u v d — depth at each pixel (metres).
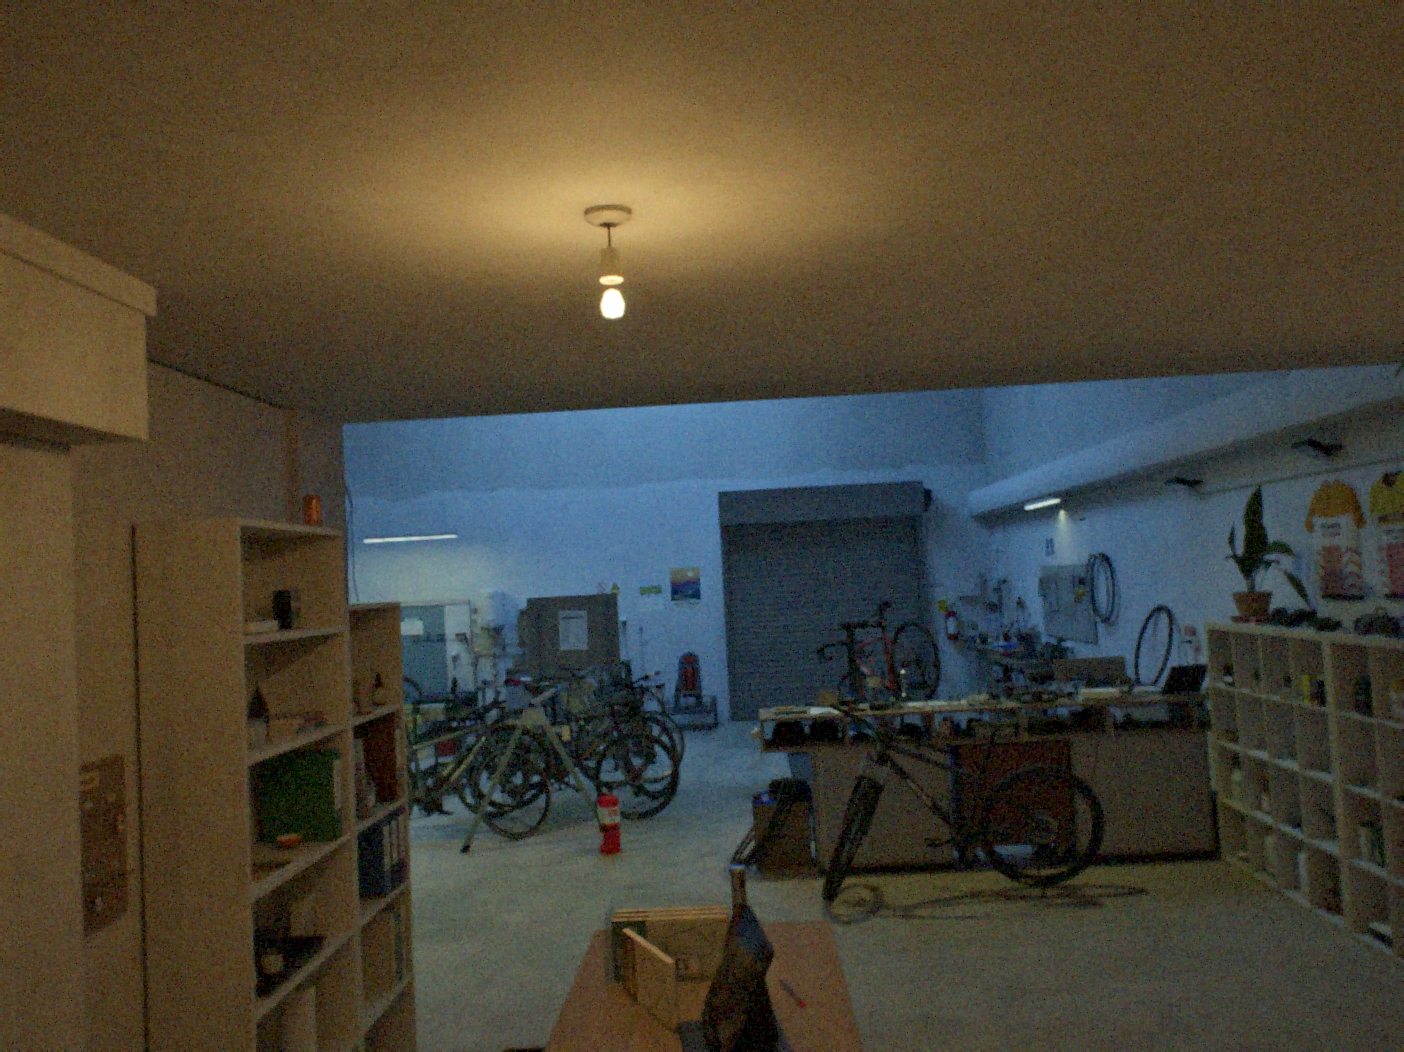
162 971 2.976
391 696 4.386
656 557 15.337
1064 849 7.106
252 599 3.725
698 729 14.497
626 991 2.011
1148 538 9.299
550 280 2.605
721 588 15.288
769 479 15.338
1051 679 11.223
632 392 4.184
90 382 2.251
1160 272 2.825
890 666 9.508
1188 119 1.842
